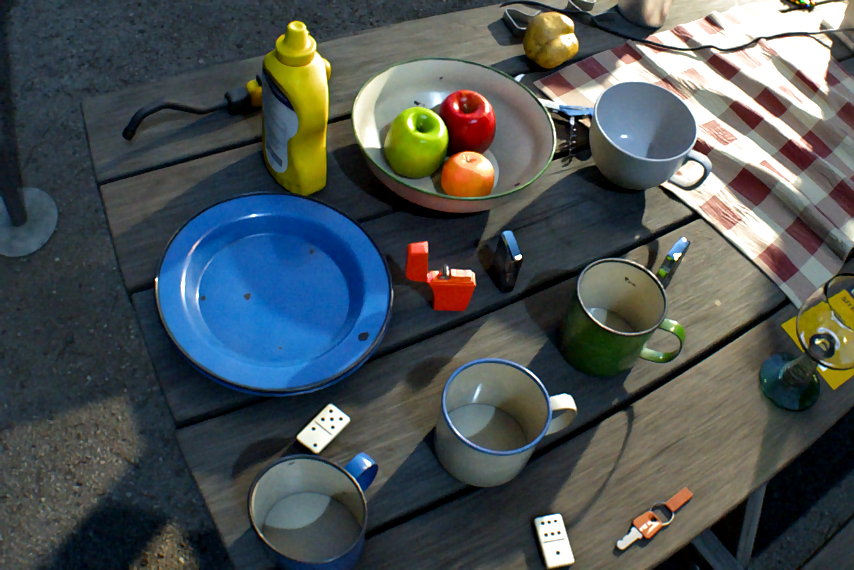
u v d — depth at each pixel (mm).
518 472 579
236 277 658
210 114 823
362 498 467
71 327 1268
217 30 2104
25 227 1390
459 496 568
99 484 1046
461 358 671
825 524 1339
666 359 688
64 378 1178
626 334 637
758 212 920
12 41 1830
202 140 789
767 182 942
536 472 597
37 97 1703
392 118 864
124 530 998
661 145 929
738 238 875
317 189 769
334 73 932
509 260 711
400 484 558
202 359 563
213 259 666
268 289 659
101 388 1196
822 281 850
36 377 1152
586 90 1027
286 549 482
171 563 986
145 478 1094
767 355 750
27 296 1277
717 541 902
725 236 873
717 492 613
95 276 1381
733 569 869
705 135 1013
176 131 788
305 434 562
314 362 596
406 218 784
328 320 652
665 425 661
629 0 1177
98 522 988
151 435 1165
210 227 672
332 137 847
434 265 746
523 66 1036
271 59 690
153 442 1155
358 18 2313
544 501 577
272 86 699
